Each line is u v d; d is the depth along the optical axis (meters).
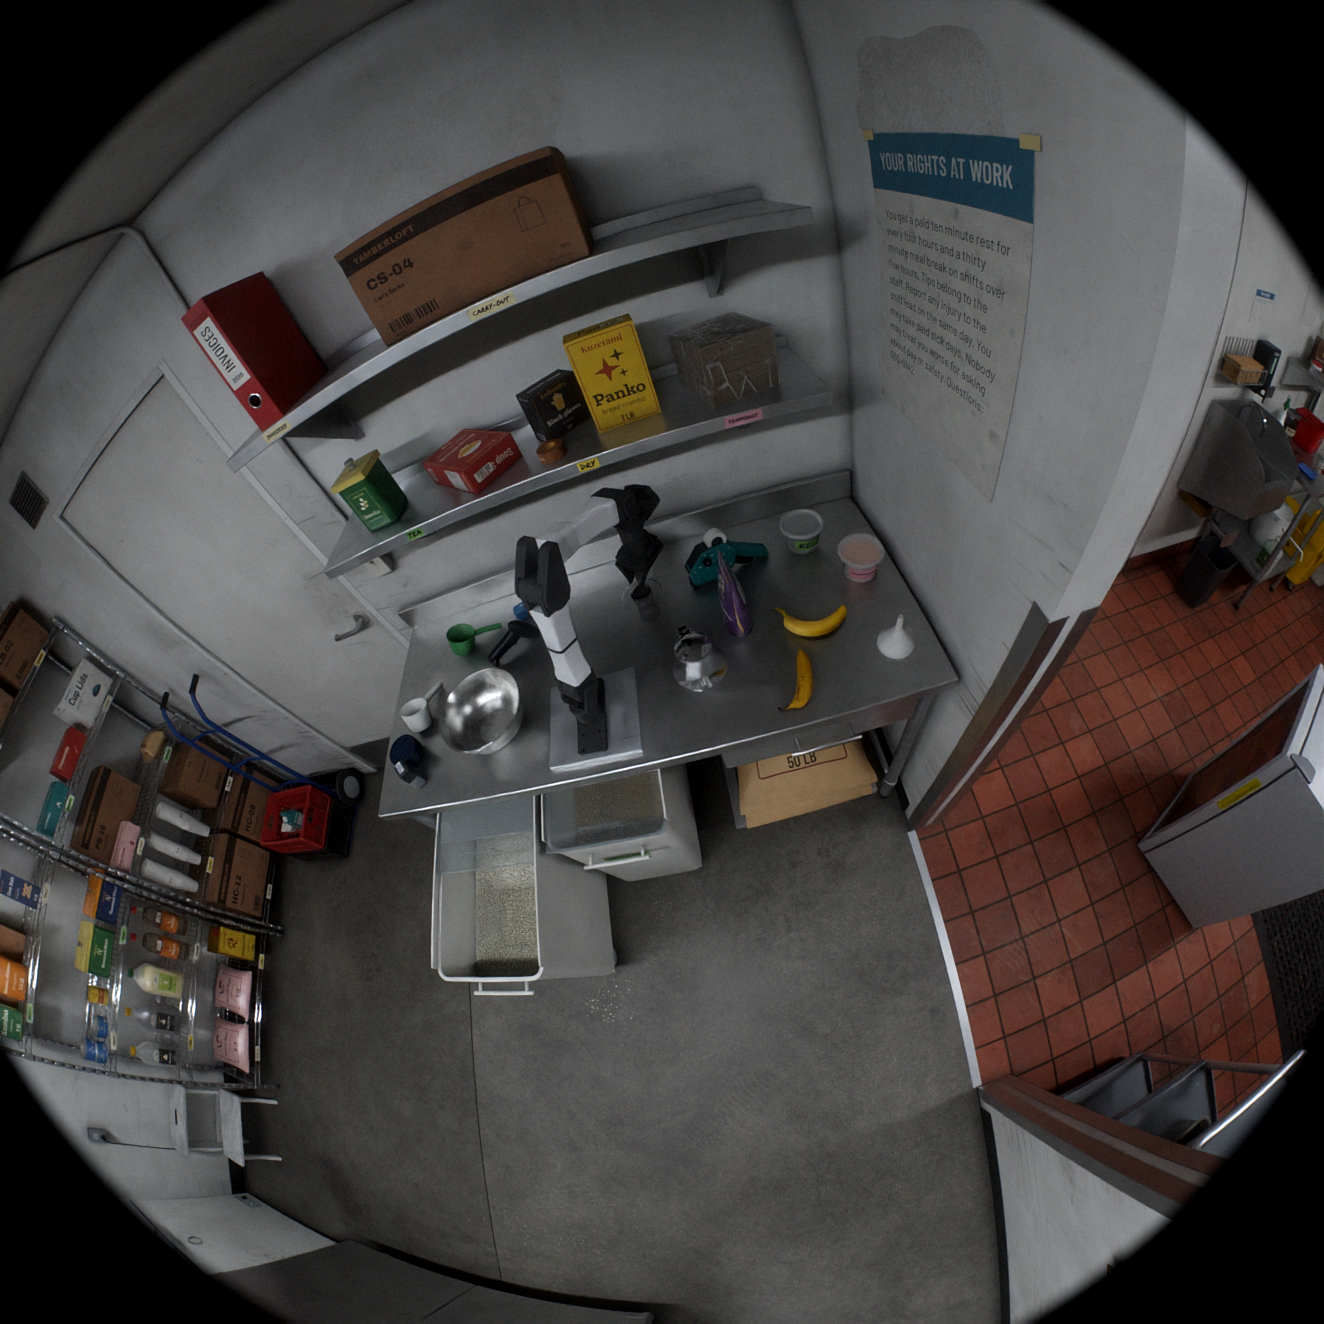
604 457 0.911
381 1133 1.296
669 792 1.346
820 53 0.415
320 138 0.458
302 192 0.536
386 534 0.994
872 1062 1.175
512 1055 1.465
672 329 0.960
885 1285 0.626
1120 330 0.288
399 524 1.000
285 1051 1.572
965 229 0.432
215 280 0.603
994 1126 0.834
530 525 1.355
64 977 0.839
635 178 0.677
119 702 1.643
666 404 0.955
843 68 0.404
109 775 1.376
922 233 0.525
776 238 0.796
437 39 0.364
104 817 1.283
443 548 1.367
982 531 0.736
